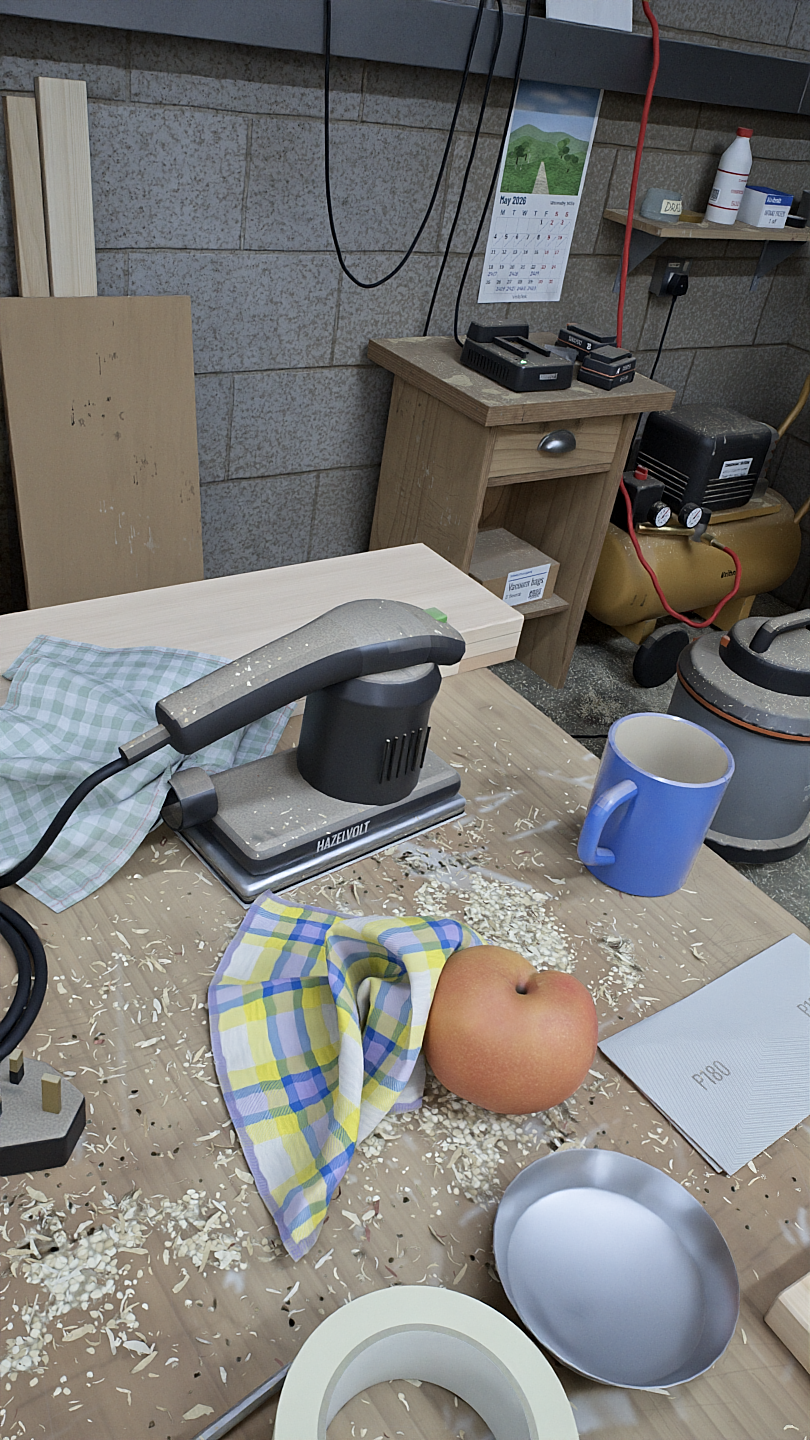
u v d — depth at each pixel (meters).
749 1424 0.469
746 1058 0.631
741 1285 0.520
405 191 2.170
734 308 2.895
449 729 0.870
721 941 0.714
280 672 0.633
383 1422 0.448
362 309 2.260
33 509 1.915
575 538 2.519
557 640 2.644
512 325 2.193
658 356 2.734
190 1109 0.554
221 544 2.376
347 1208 0.523
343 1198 0.527
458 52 1.968
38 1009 0.585
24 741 0.697
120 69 1.767
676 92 2.287
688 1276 0.510
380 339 2.275
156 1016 0.597
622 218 2.438
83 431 1.919
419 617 0.694
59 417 1.887
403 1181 0.539
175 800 0.699
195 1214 0.508
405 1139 0.558
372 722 0.680
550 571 2.533
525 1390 0.428
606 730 2.566
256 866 0.666
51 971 0.613
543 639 2.684
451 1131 0.566
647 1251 0.519
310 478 2.415
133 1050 0.578
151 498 2.034
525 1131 0.573
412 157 2.139
